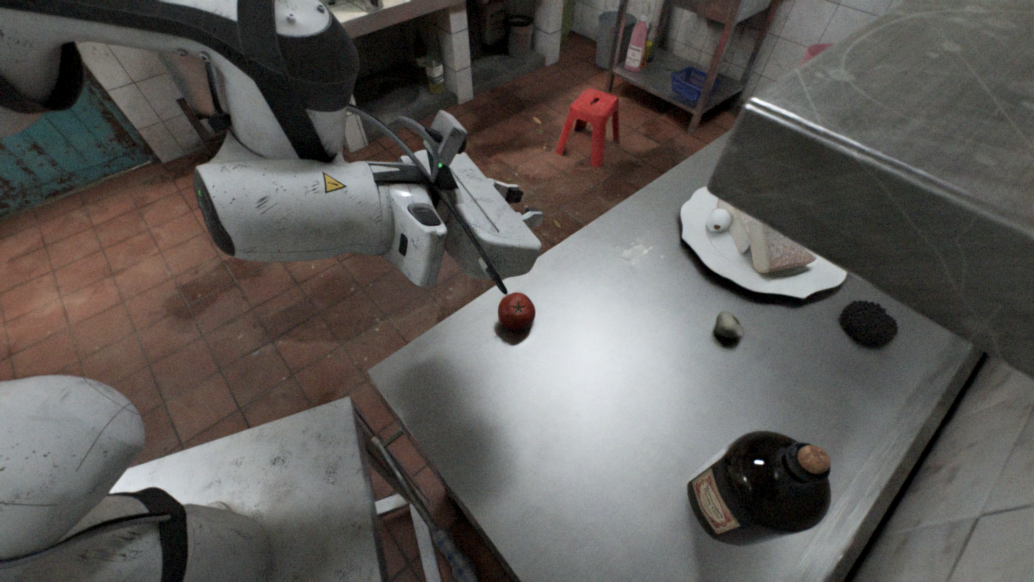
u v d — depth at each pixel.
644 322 0.745
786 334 0.727
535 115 2.577
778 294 0.777
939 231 0.067
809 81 0.082
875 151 0.069
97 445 0.316
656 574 0.528
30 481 0.288
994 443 0.444
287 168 0.343
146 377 1.584
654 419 0.643
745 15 2.035
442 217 0.454
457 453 0.617
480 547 1.252
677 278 0.801
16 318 1.750
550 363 0.700
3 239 2.012
